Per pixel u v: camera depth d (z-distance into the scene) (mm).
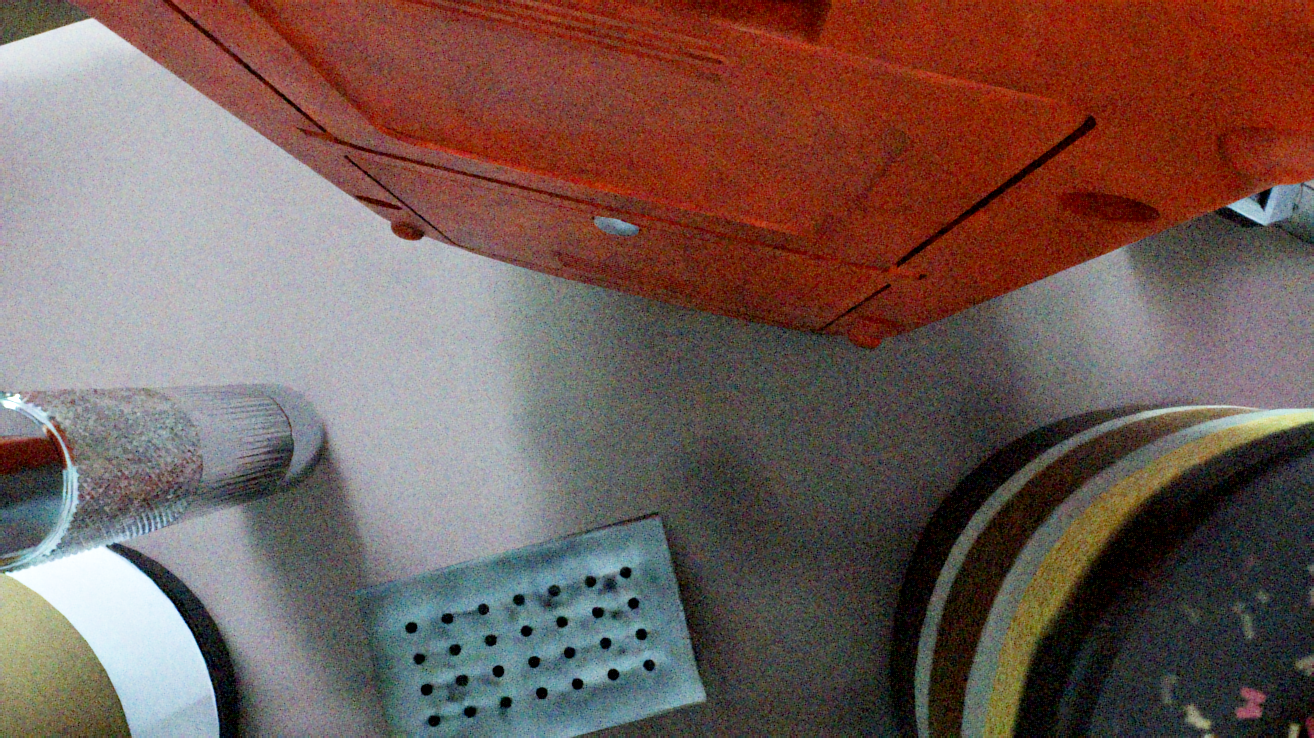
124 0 75
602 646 195
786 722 195
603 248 139
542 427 197
